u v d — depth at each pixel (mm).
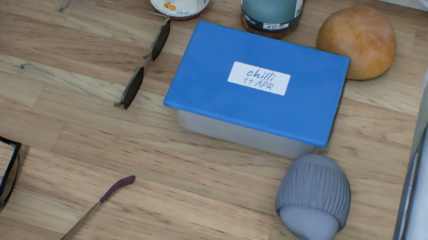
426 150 963
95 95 883
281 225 826
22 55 945
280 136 829
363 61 905
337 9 1001
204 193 845
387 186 856
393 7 1005
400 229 982
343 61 880
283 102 846
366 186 855
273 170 863
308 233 778
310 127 829
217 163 866
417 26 988
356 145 885
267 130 827
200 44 889
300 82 862
